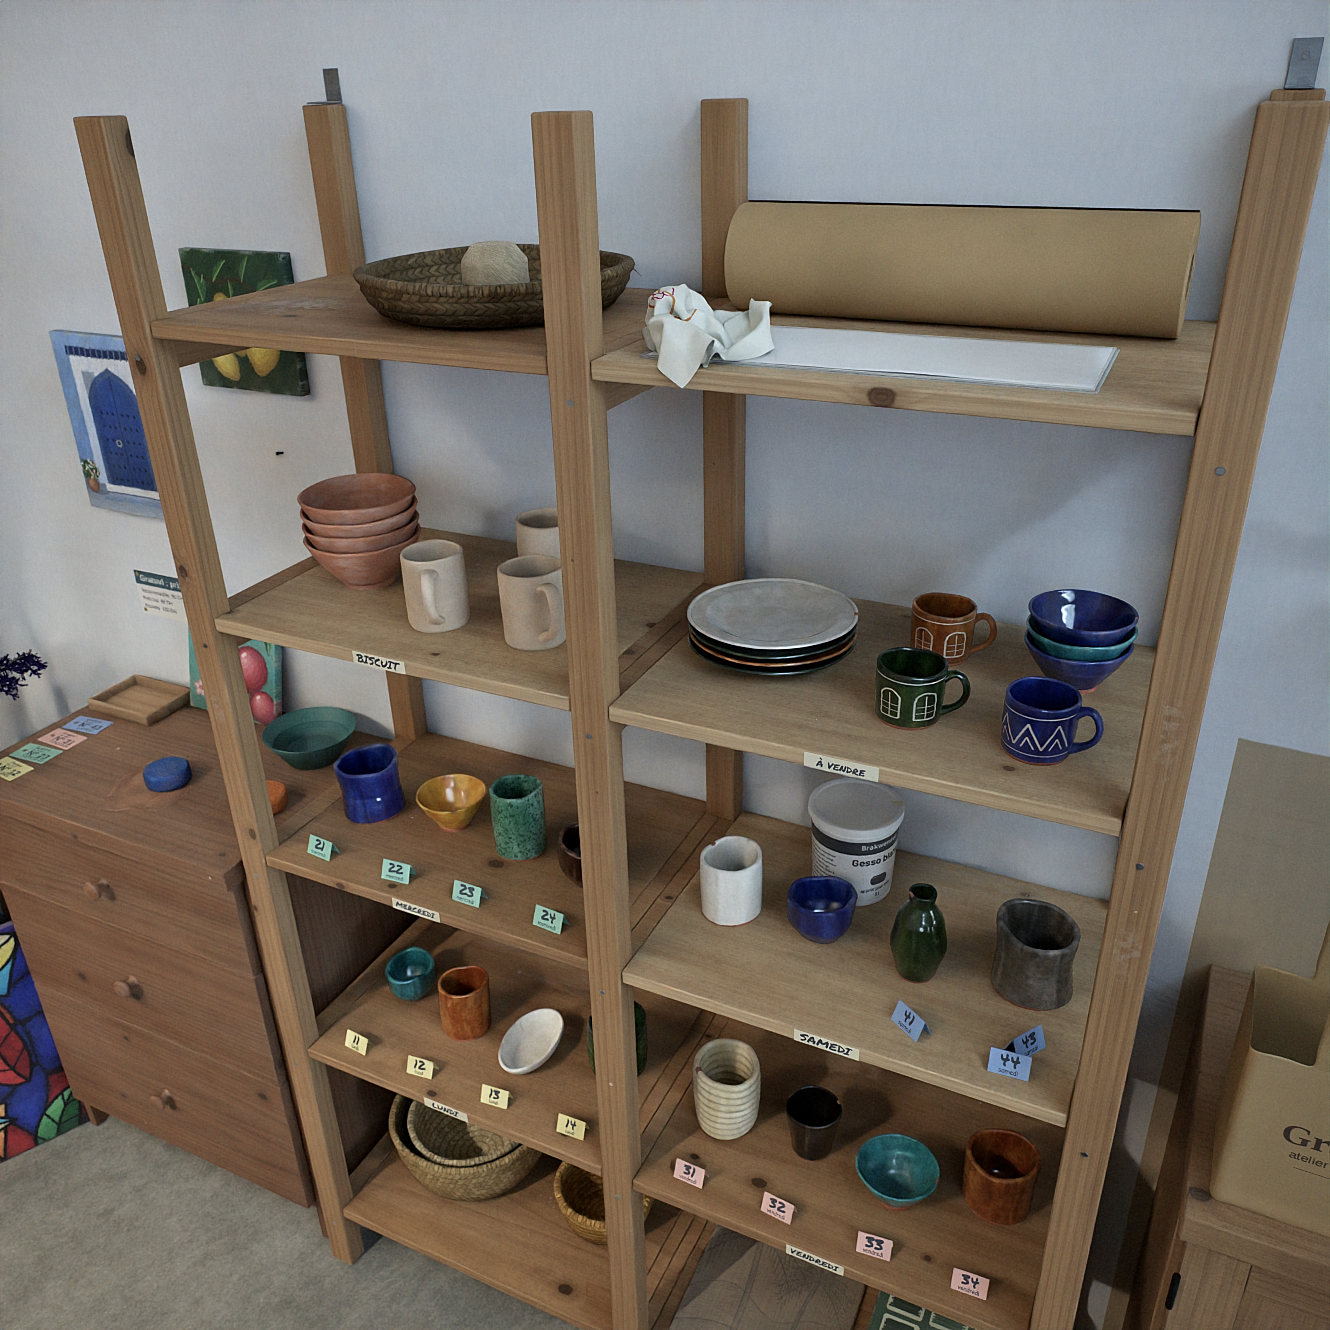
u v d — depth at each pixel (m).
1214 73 1.081
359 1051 1.762
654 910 1.485
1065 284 1.063
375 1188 1.970
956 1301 1.386
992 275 1.088
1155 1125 1.605
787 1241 1.462
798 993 1.345
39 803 1.813
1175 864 1.429
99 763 1.916
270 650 1.967
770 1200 1.496
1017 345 1.059
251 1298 1.947
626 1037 1.440
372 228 1.560
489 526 1.684
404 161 1.496
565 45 1.340
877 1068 1.711
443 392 1.621
